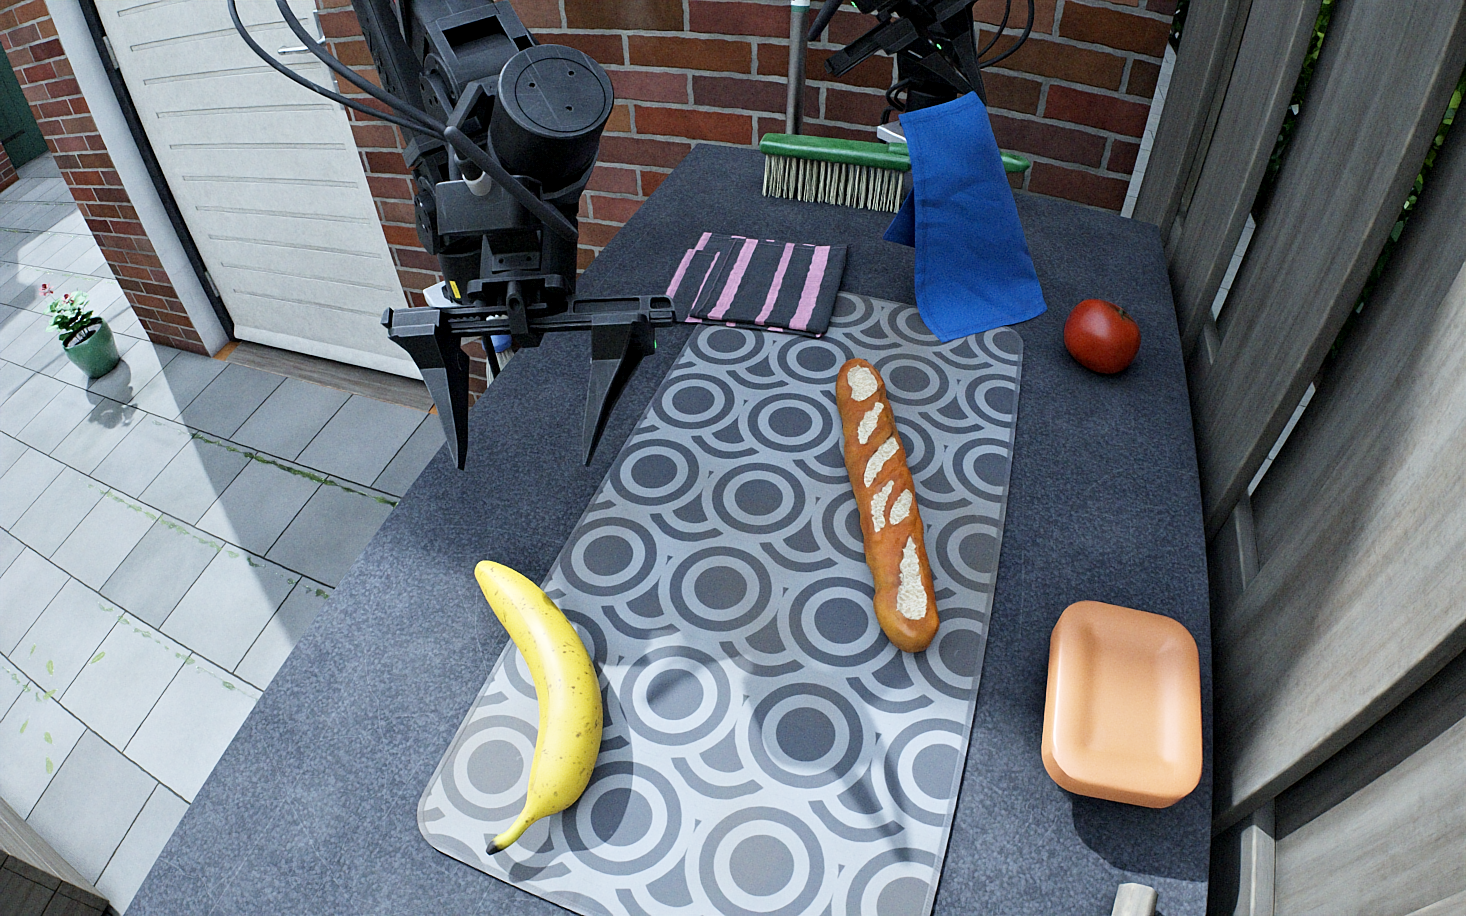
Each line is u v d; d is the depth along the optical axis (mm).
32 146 4290
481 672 439
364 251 1878
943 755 393
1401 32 292
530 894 352
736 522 506
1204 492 542
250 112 1644
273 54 1489
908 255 722
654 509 516
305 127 1626
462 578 485
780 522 505
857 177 770
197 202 1962
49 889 1016
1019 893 341
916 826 367
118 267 2177
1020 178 1089
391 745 407
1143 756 339
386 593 478
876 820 371
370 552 501
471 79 415
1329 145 387
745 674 432
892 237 620
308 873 354
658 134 1253
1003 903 338
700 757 399
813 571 478
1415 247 324
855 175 839
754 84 1131
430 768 398
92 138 1739
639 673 434
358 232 1833
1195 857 341
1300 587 357
